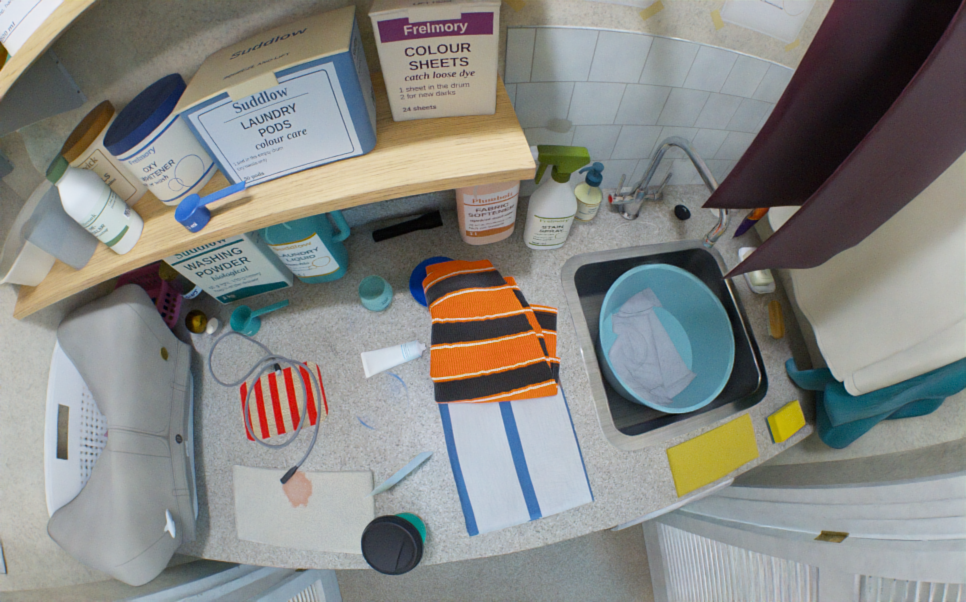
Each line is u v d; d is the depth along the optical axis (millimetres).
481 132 379
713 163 742
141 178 283
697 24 402
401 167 356
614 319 823
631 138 646
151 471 364
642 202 720
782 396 601
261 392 594
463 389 580
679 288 768
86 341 393
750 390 628
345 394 604
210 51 312
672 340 806
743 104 559
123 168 303
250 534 479
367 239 731
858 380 376
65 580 211
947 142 84
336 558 486
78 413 404
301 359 626
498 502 532
